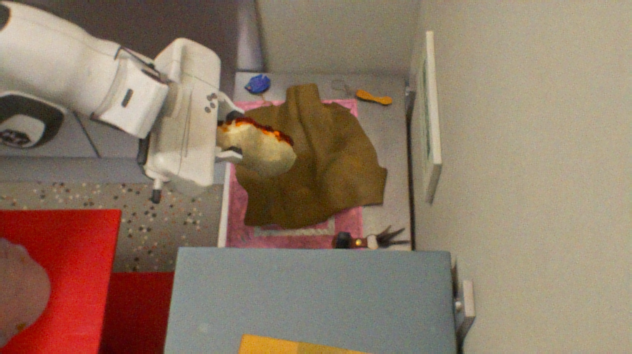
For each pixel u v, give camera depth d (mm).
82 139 1871
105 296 1229
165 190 1909
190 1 1406
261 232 1269
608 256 374
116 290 1756
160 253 1818
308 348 680
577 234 423
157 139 811
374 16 1323
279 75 1449
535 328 509
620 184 360
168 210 1879
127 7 1426
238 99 1420
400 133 1376
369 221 1283
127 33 1495
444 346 771
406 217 1286
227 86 1651
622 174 357
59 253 1270
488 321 666
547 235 483
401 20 1331
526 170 540
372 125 1386
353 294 802
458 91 856
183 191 831
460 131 837
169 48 871
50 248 1275
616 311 362
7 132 786
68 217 1305
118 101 771
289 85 1436
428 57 1063
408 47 1398
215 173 1930
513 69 585
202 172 826
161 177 801
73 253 1269
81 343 1188
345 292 803
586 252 407
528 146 535
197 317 790
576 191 426
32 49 714
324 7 1305
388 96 1418
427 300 797
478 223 721
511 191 585
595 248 393
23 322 1191
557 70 467
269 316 790
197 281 811
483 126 703
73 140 1876
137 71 764
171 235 1843
